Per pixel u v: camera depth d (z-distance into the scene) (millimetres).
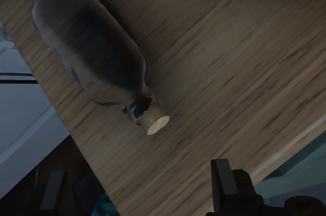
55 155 1377
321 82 362
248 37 382
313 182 663
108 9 426
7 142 1263
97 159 428
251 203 233
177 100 402
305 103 366
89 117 431
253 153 379
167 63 406
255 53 380
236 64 385
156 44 410
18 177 1394
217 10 391
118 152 421
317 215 221
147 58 412
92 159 430
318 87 363
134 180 415
